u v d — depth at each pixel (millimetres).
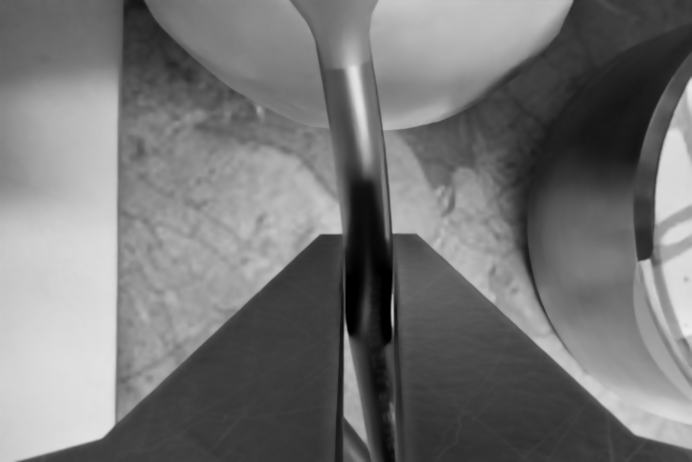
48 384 186
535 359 110
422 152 196
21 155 186
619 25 203
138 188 188
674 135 151
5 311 185
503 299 198
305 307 119
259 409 102
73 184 187
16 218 185
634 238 156
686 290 151
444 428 99
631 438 98
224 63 163
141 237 188
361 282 126
